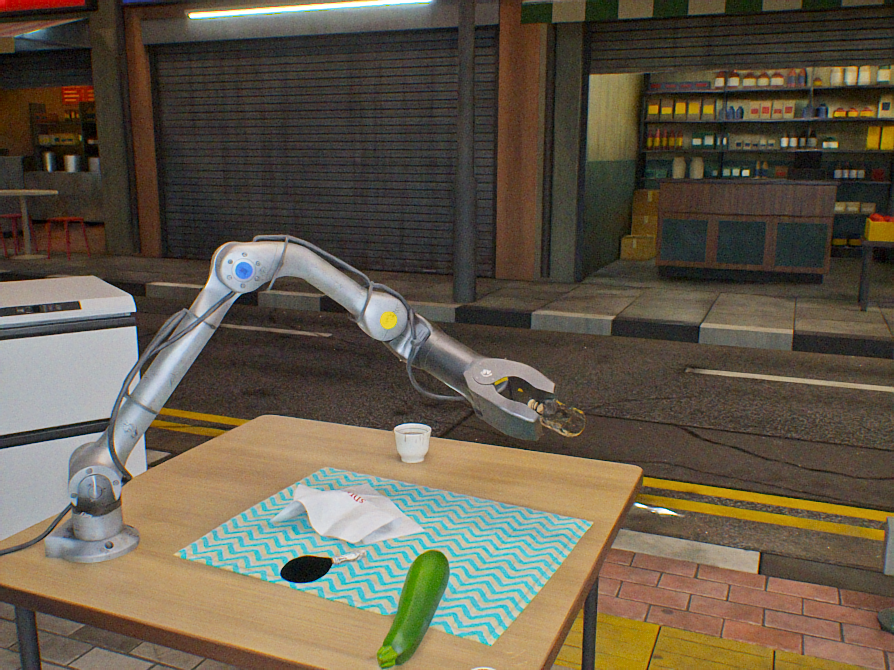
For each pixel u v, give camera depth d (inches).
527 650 37.22
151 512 51.34
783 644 90.14
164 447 149.14
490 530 48.84
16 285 112.87
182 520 50.24
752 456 145.74
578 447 149.89
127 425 45.48
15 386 98.64
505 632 38.61
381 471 58.09
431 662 36.32
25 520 101.92
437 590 39.29
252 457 60.66
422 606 37.88
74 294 105.90
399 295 50.34
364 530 46.99
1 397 98.01
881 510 123.80
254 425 67.78
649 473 137.81
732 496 128.90
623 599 99.14
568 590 42.35
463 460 60.22
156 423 162.61
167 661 86.86
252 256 45.66
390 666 35.37
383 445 63.25
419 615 37.33
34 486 101.81
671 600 99.02
